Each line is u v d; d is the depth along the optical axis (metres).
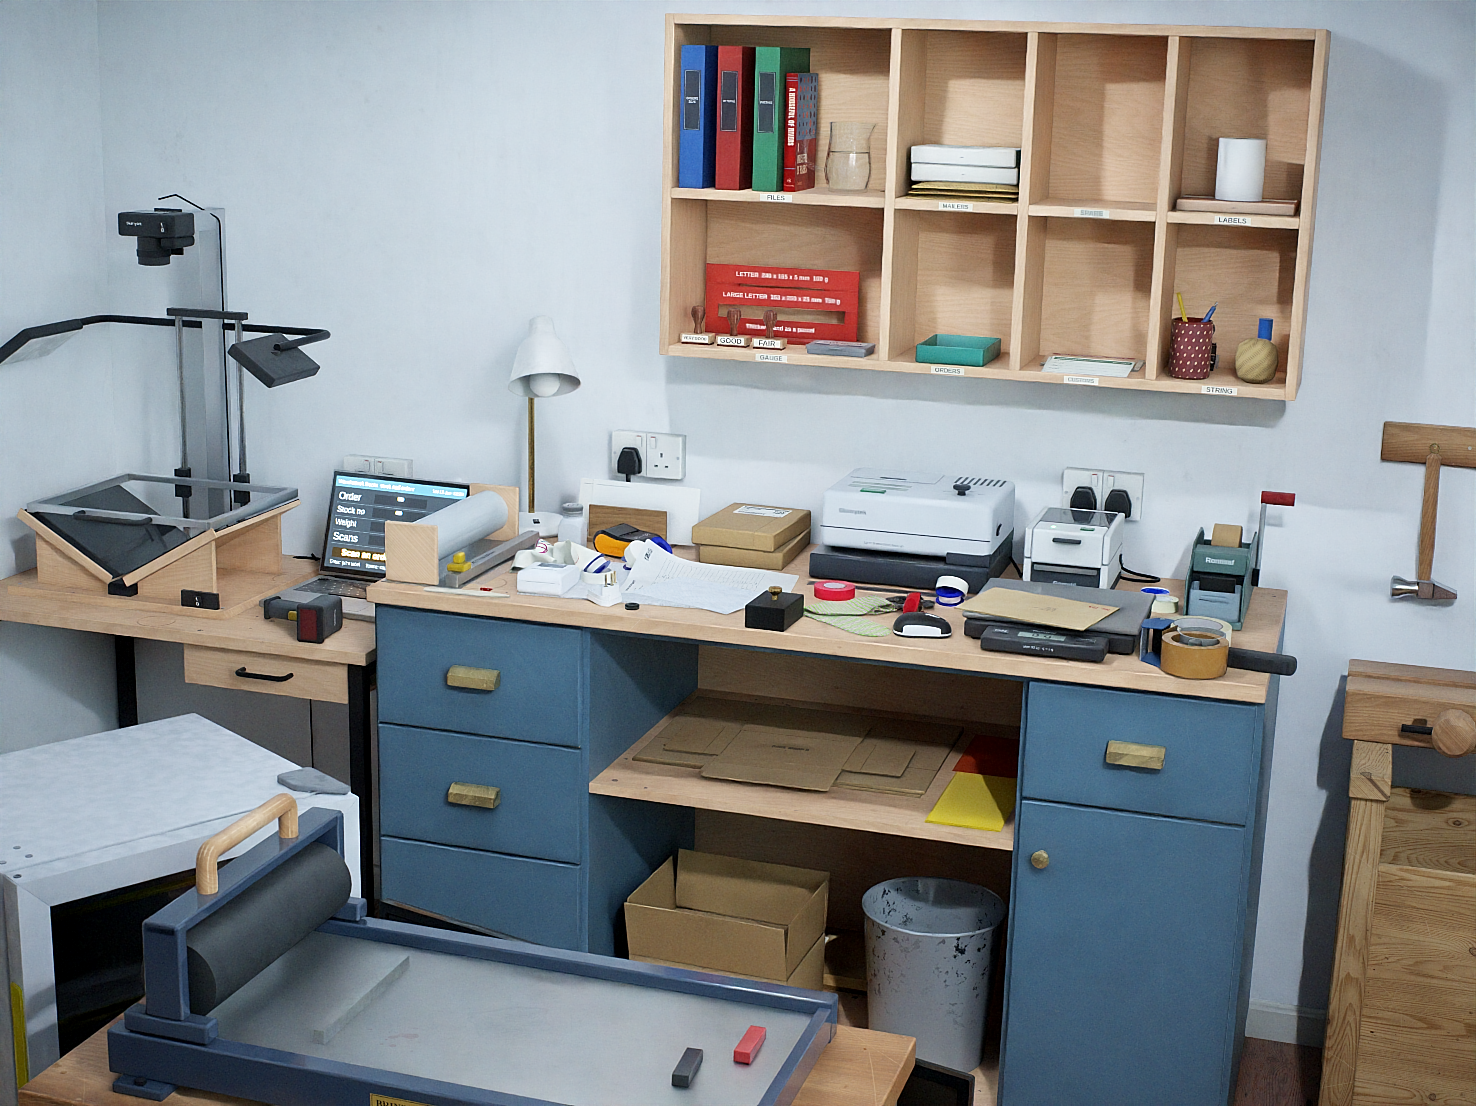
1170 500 3.826
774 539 3.815
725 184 3.730
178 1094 2.117
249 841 2.657
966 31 3.738
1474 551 3.680
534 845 3.667
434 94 4.094
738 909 3.933
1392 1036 3.446
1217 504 3.802
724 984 2.266
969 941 3.562
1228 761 3.251
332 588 4.102
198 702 4.583
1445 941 3.383
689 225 3.875
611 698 3.696
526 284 4.124
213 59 4.226
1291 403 3.721
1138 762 3.269
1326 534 3.753
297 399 4.339
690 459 4.099
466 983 2.287
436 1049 2.135
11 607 3.963
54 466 4.300
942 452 3.939
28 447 4.209
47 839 2.581
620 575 3.747
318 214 4.230
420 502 4.140
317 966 2.318
